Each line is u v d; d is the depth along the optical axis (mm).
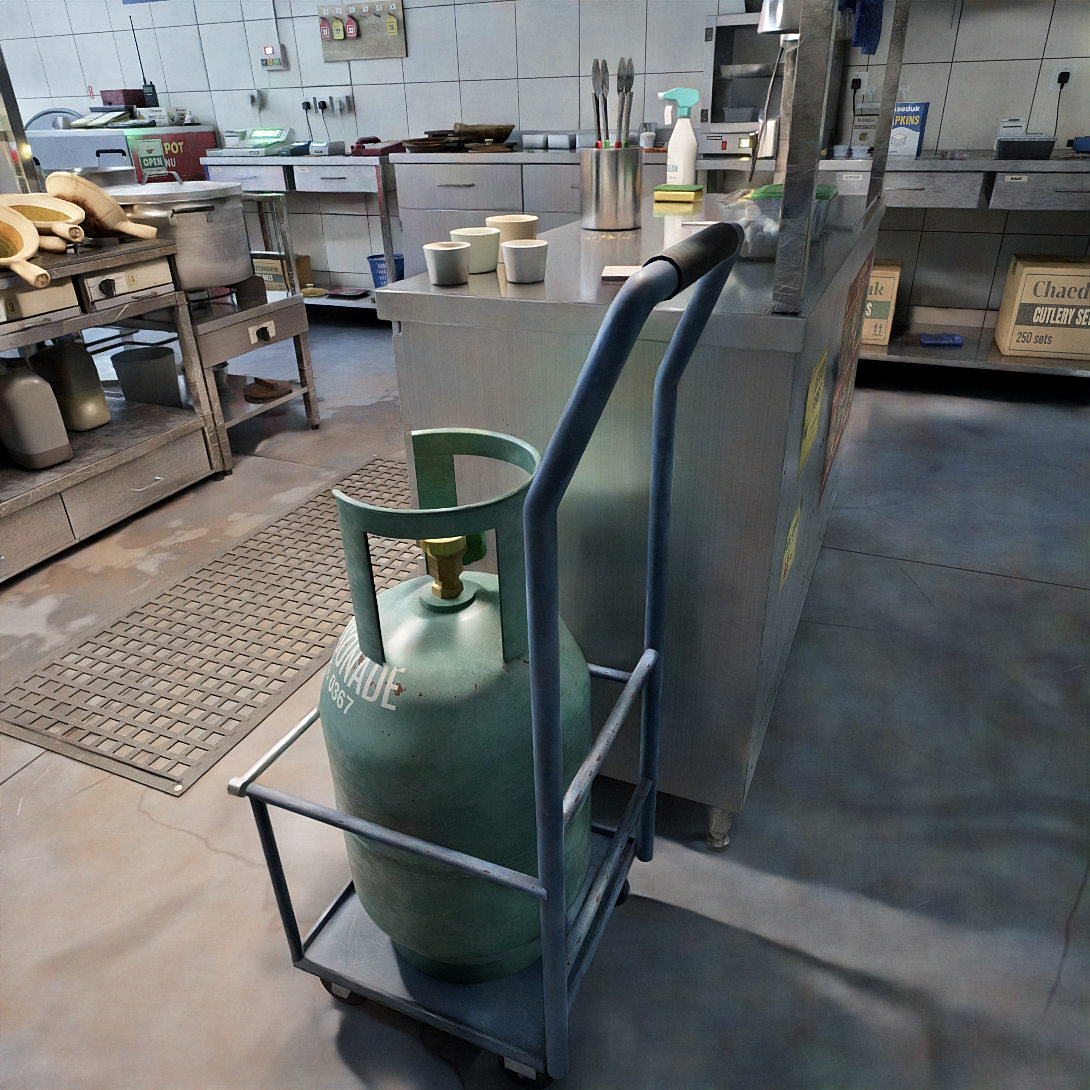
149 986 1139
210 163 4187
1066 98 3062
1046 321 3012
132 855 1342
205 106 4506
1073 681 1680
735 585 1072
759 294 990
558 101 3774
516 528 785
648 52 3540
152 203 2426
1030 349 3072
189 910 1247
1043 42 3017
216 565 2195
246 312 2661
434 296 1046
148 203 2415
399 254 4312
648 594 979
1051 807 1386
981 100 3164
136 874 1308
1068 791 1417
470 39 3804
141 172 4164
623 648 1191
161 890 1280
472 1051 1051
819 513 1726
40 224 2125
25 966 1170
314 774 1496
